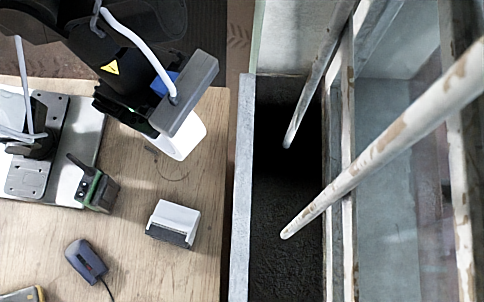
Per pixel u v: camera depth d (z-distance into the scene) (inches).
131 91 19.55
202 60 18.36
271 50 24.40
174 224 29.61
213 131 34.93
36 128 28.53
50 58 69.60
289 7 20.62
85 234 32.70
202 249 32.60
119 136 34.65
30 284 31.75
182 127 23.54
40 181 32.77
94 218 33.01
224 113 35.33
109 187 30.36
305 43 23.57
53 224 32.84
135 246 32.56
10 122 26.79
